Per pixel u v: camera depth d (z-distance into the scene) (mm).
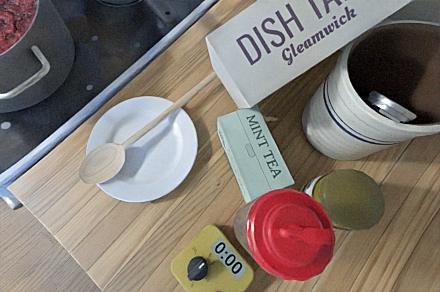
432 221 416
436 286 390
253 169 362
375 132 315
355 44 321
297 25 280
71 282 1198
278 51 283
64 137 468
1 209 1303
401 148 453
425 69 357
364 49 362
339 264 395
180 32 537
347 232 409
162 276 389
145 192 411
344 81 304
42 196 428
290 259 181
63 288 1192
